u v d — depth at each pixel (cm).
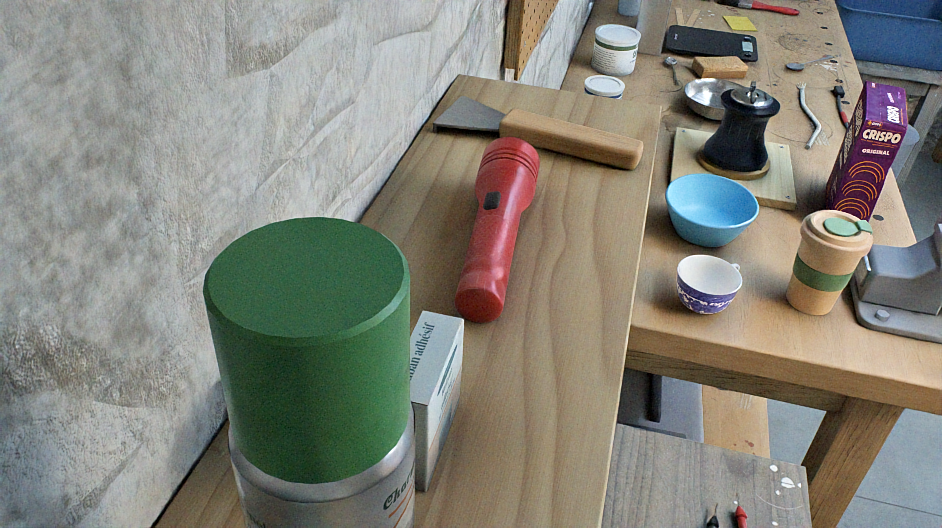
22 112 23.6
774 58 192.8
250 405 19.9
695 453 108.7
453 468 39.1
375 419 20.9
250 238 21.2
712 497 103.0
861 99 129.9
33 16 23.3
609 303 49.9
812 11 221.8
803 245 111.0
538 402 42.9
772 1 227.0
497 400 42.9
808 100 174.4
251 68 36.8
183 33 30.9
